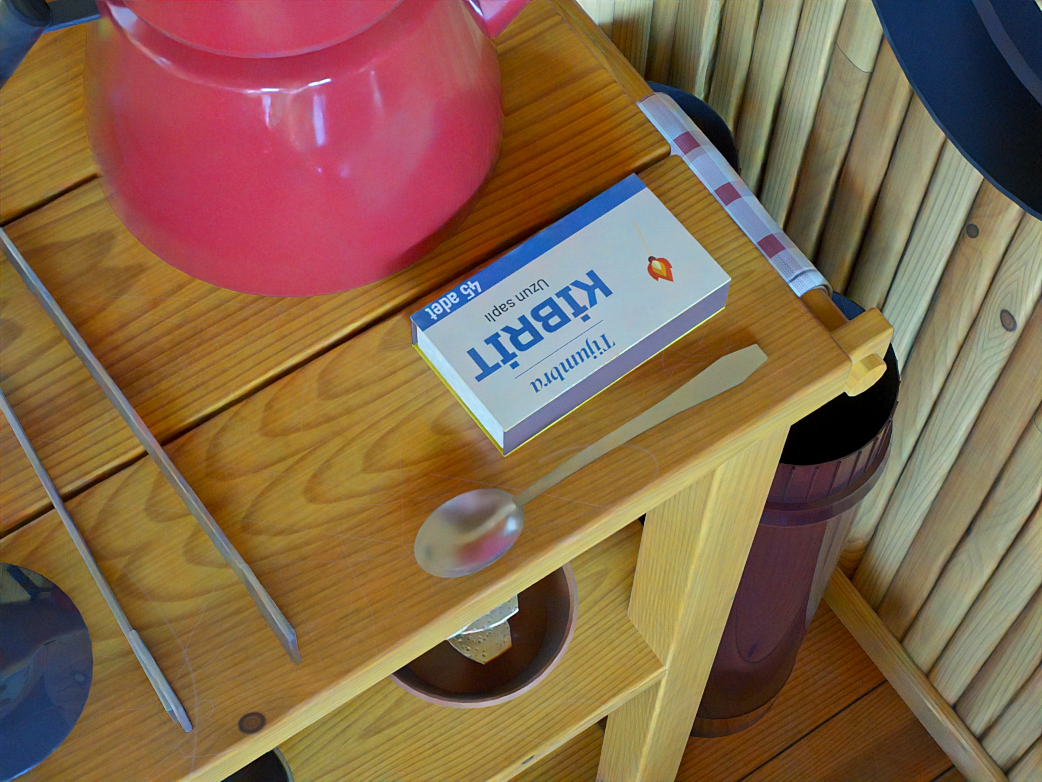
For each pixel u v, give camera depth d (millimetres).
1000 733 1432
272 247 740
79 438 744
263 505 733
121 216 776
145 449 745
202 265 759
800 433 1279
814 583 1243
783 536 1140
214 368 759
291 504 733
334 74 680
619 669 1050
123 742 690
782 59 1187
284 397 754
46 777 684
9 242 765
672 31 1277
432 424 750
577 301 748
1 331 765
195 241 747
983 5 807
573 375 733
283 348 763
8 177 797
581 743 1451
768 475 863
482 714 1038
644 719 1154
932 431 1269
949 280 1146
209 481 737
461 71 733
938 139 1077
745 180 1318
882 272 1215
